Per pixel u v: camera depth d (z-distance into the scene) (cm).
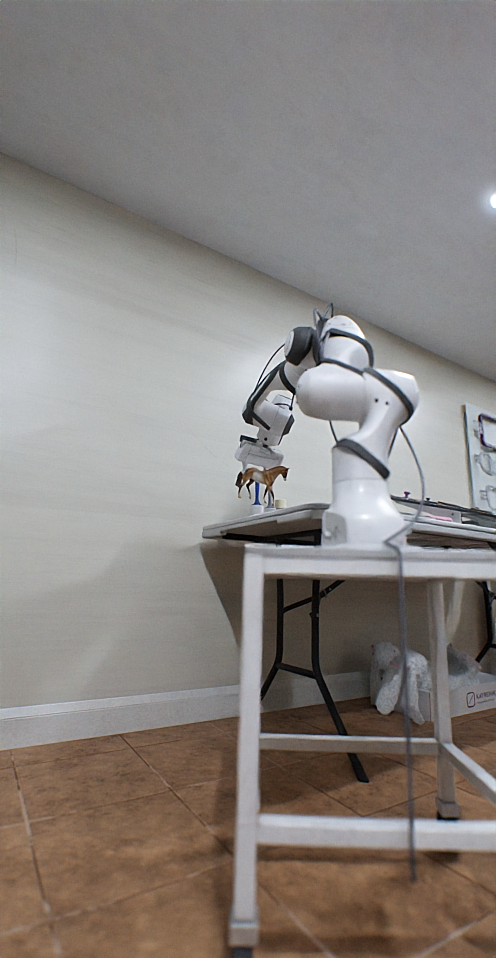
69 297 171.3
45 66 138.1
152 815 98.1
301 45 131.1
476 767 78.4
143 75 140.3
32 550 148.4
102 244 183.0
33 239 167.8
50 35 129.7
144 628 163.6
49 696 143.1
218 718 170.9
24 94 146.5
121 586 161.9
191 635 172.7
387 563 65.8
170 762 127.9
